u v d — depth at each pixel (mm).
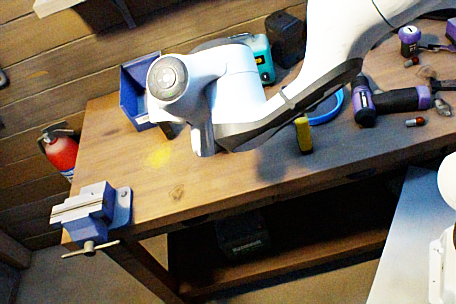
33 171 1638
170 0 1163
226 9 1211
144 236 1103
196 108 595
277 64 1215
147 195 999
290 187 926
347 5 400
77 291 1873
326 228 1465
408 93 906
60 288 1912
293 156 946
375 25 406
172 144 1104
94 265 1951
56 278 1961
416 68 1027
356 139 926
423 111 923
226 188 939
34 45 1203
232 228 1407
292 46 1164
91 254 868
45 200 1799
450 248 738
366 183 1545
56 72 1291
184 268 1524
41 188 1731
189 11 1199
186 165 1031
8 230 1943
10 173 1626
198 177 990
